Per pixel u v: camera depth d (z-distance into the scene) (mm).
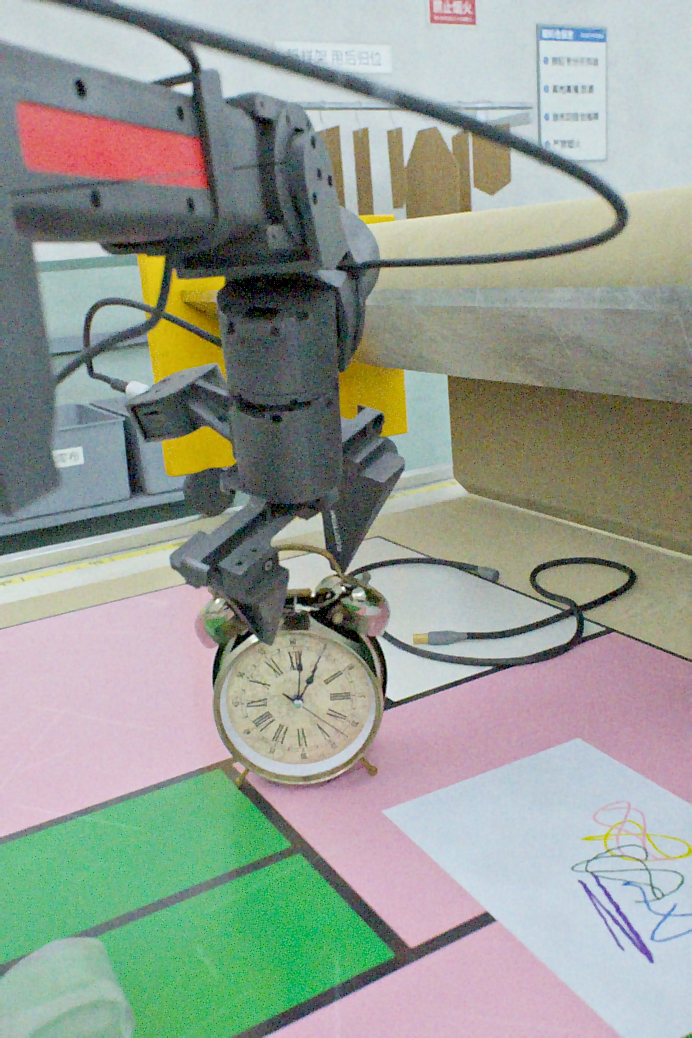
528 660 746
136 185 306
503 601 882
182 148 336
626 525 996
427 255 819
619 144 3533
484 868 511
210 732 681
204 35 203
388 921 477
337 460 512
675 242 595
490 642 795
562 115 3372
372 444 577
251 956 461
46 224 267
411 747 639
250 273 444
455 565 979
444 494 1284
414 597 909
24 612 953
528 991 427
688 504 916
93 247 2666
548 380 761
